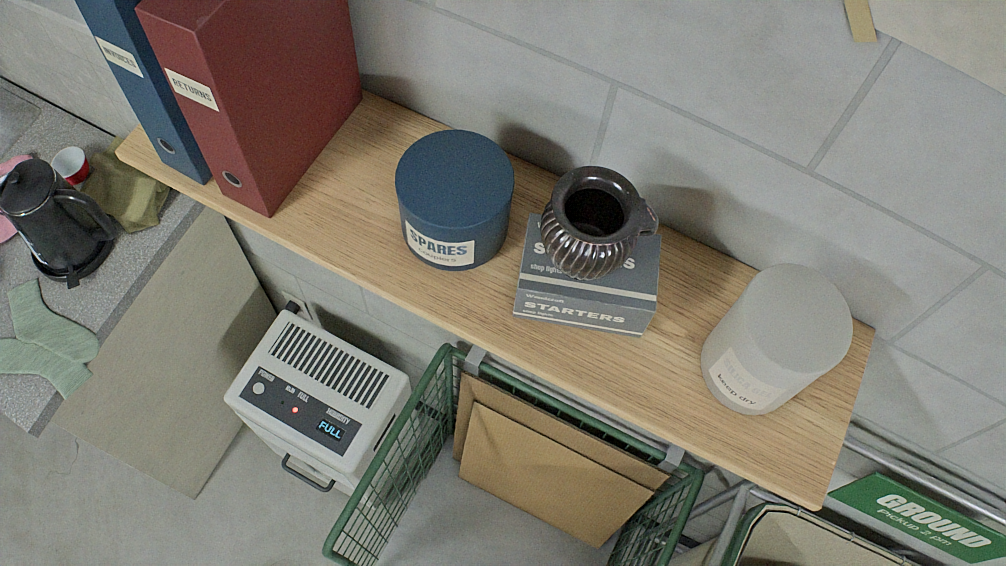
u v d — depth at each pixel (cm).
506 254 82.4
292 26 68.6
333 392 162.8
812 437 74.9
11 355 127.1
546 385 150.1
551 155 84.9
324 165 86.4
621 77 68.9
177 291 152.1
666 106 69.2
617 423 148.8
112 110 138.6
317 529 204.6
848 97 57.3
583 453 158.2
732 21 57.1
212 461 206.5
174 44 59.0
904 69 52.1
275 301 199.6
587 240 64.7
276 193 81.4
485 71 77.9
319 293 173.1
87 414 138.4
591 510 179.5
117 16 59.2
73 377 127.3
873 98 56.0
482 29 72.5
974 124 52.3
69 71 132.7
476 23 72.2
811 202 69.9
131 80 69.5
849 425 102.7
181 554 198.7
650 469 148.5
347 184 85.4
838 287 78.5
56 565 193.8
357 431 159.2
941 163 57.3
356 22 81.0
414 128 89.2
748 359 66.6
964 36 46.5
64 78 137.2
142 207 140.0
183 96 66.7
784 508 127.8
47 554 194.9
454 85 82.5
